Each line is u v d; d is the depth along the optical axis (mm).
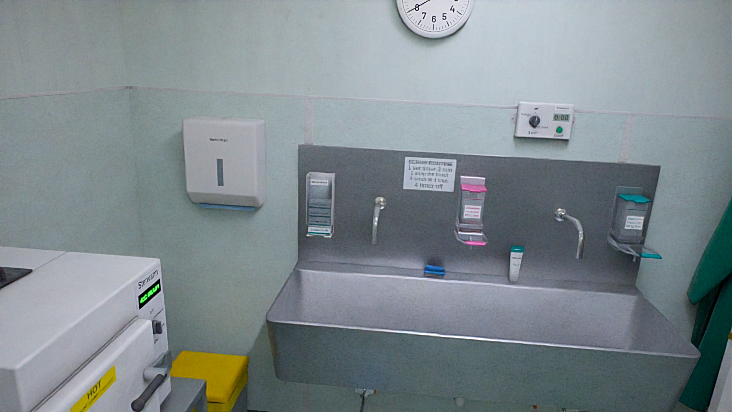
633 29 1753
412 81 1871
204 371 2017
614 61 1788
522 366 1586
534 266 2022
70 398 847
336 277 2003
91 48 1737
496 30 1794
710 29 1732
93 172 1793
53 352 854
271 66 1902
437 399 2254
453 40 1817
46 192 1566
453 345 1580
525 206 1955
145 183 2083
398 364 1629
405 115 1908
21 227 1474
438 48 1829
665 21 1737
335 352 1634
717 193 1886
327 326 1598
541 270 2024
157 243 2158
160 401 1260
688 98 1801
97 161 1812
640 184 1891
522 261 2020
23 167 1466
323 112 1933
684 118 1821
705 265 1883
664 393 1575
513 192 1943
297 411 2342
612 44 1773
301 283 2018
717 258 1841
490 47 1812
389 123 1922
